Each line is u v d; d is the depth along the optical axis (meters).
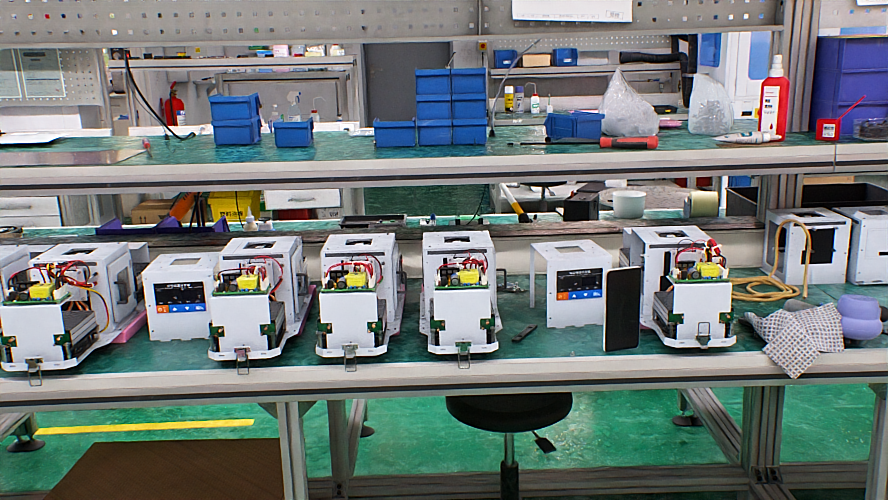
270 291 1.592
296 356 1.651
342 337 1.583
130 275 1.816
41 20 2.046
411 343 1.702
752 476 2.344
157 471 2.042
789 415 3.096
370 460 2.847
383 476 2.415
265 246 1.807
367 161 1.863
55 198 4.447
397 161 1.864
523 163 1.872
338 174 1.867
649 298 1.740
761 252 2.153
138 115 6.634
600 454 2.846
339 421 2.289
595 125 2.055
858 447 2.860
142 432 3.103
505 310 1.885
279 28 2.061
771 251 2.134
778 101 1.913
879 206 2.095
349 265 1.695
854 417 3.072
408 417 3.153
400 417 3.155
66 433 3.117
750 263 2.160
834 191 2.573
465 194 7.368
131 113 5.106
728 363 1.600
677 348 1.639
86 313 1.649
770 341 1.599
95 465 2.080
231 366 1.611
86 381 1.579
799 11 2.031
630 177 1.884
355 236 1.823
